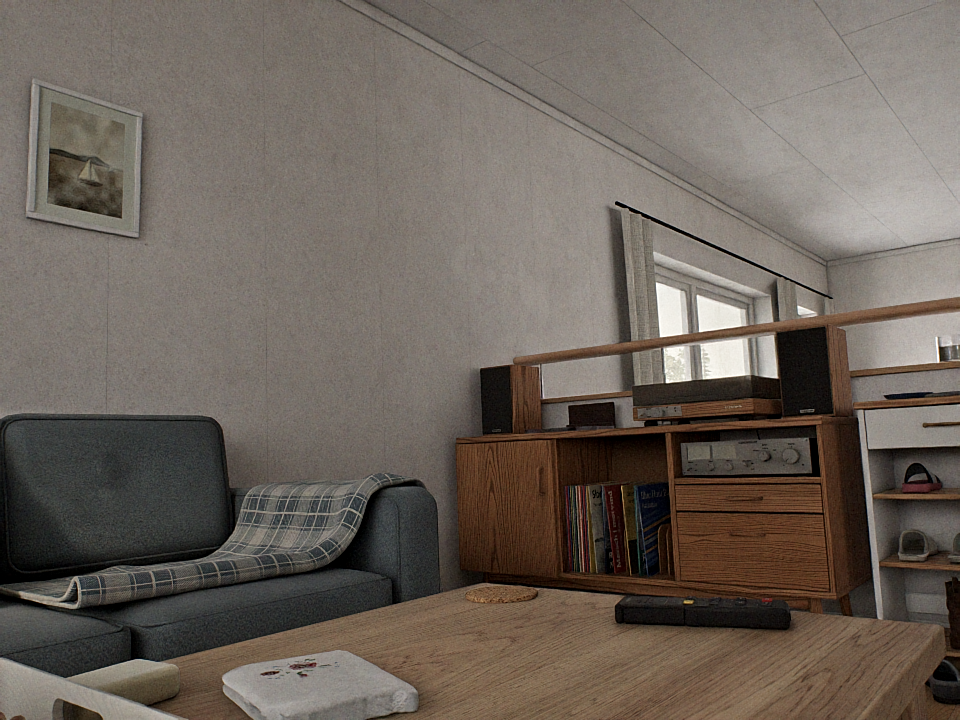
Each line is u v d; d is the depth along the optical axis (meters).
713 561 2.526
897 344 7.616
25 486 1.729
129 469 1.923
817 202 6.064
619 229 4.644
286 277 2.707
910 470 2.449
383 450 2.977
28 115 2.097
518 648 0.782
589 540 2.856
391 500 1.785
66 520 1.759
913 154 5.113
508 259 3.738
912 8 3.363
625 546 2.828
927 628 0.794
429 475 3.160
